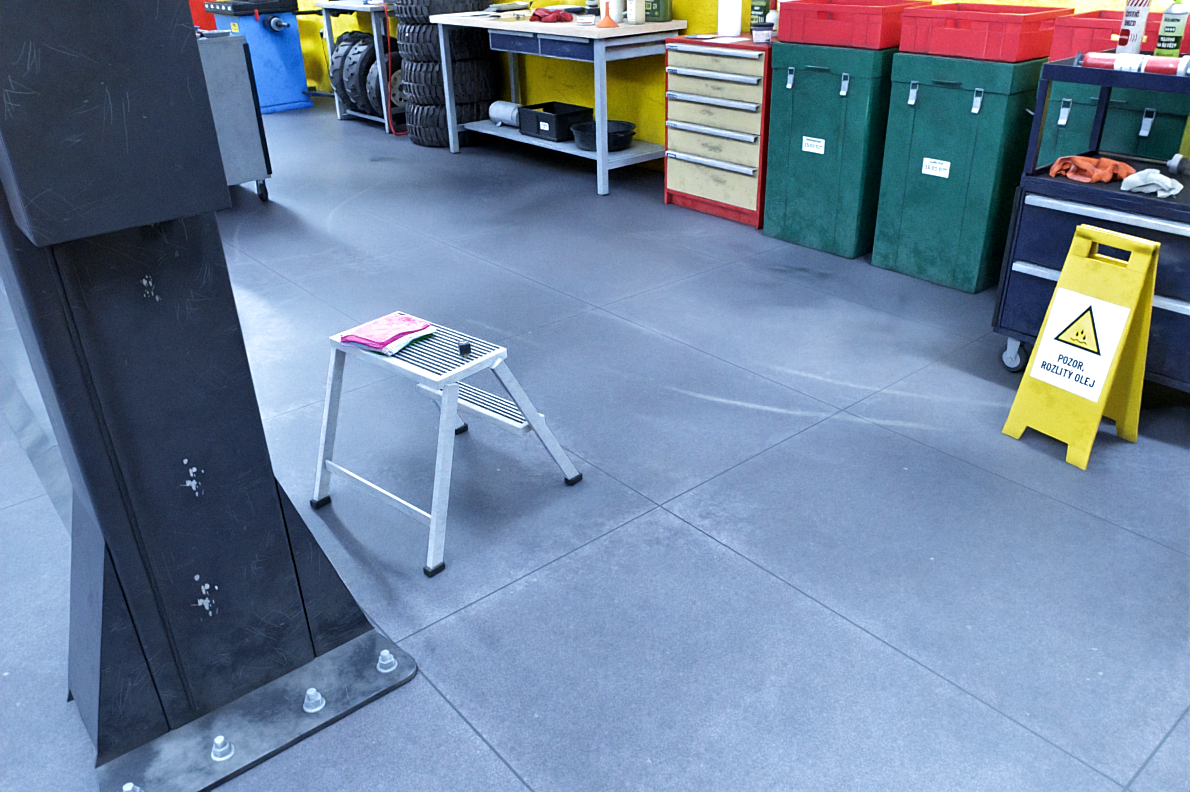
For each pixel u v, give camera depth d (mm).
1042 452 2559
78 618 1685
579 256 4195
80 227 1197
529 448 2656
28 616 2046
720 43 4298
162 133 1222
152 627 1617
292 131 7104
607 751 1670
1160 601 1990
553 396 2947
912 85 3564
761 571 2124
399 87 7242
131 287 1400
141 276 1404
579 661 1879
